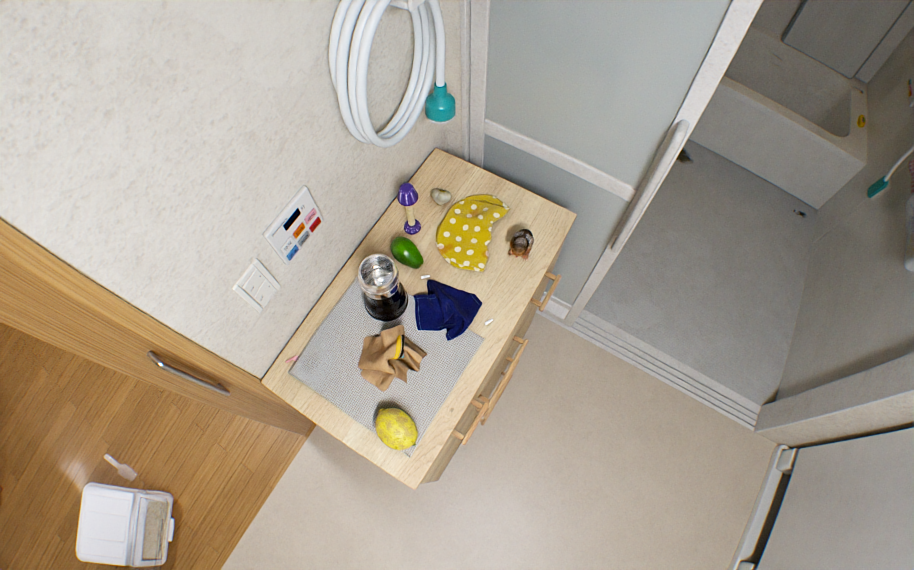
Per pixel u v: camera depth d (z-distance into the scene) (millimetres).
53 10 309
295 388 984
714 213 2194
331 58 664
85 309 632
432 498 1706
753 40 2241
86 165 422
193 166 569
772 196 2233
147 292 591
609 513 1651
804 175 2081
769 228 2151
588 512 1658
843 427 1300
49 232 412
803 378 1645
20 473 1715
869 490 1054
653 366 1888
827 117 2177
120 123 437
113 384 1912
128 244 525
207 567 1584
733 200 2225
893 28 1706
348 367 1000
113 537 1395
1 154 327
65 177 404
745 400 1800
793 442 1611
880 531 925
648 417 1801
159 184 530
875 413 1128
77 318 623
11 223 365
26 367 1947
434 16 723
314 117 750
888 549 863
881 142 1697
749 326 1940
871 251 1510
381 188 1105
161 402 1877
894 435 1063
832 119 2106
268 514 1683
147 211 532
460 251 1097
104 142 430
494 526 1654
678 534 1595
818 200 2136
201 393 1035
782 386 1787
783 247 2103
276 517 1678
